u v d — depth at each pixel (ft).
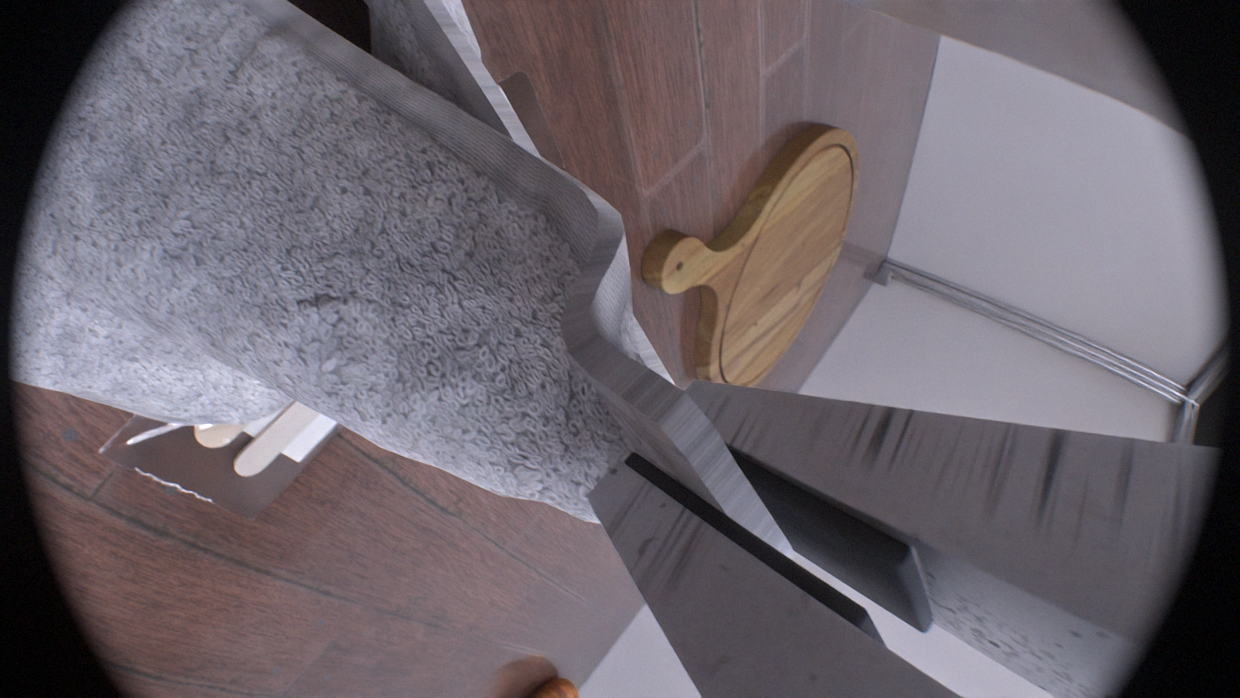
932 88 2.650
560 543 1.622
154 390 0.507
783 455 0.166
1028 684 2.201
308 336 0.295
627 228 1.151
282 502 0.775
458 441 0.281
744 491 0.170
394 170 0.316
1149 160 2.108
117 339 0.463
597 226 0.245
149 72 0.335
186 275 0.308
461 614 1.351
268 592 0.822
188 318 0.314
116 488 0.565
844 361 3.424
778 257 1.774
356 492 0.887
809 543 0.175
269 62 0.353
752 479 0.171
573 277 0.260
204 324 0.313
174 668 0.721
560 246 0.263
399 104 0.328
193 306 0.310
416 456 0.303
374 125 0.329
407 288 0.294
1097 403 2.892
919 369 3.282
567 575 1.784
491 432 0.274
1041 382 3.051
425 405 0.283
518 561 1.462
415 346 0.286
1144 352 2.805
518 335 0.277
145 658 0.670
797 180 1.601
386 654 1.166
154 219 0.310
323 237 0.309
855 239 2.767
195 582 0.704
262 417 0.620
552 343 0.271
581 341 0.186
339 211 0.313
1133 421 2.774
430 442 0.289
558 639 2.018
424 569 1.137
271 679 0.906
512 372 0.275
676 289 1.312
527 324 0.276
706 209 1.383
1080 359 3.073
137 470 0.578
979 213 2.994
